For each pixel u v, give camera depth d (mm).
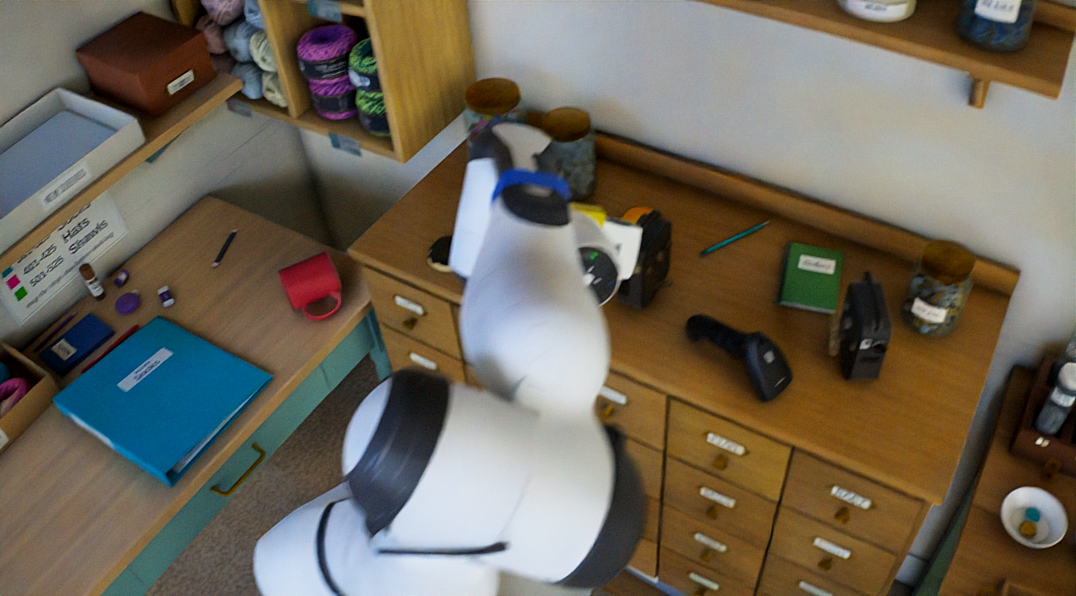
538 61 1595
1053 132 1146
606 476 613
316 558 785
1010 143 1195
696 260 1430
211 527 2221
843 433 1180
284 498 2274
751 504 1348
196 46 1523
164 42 1509
